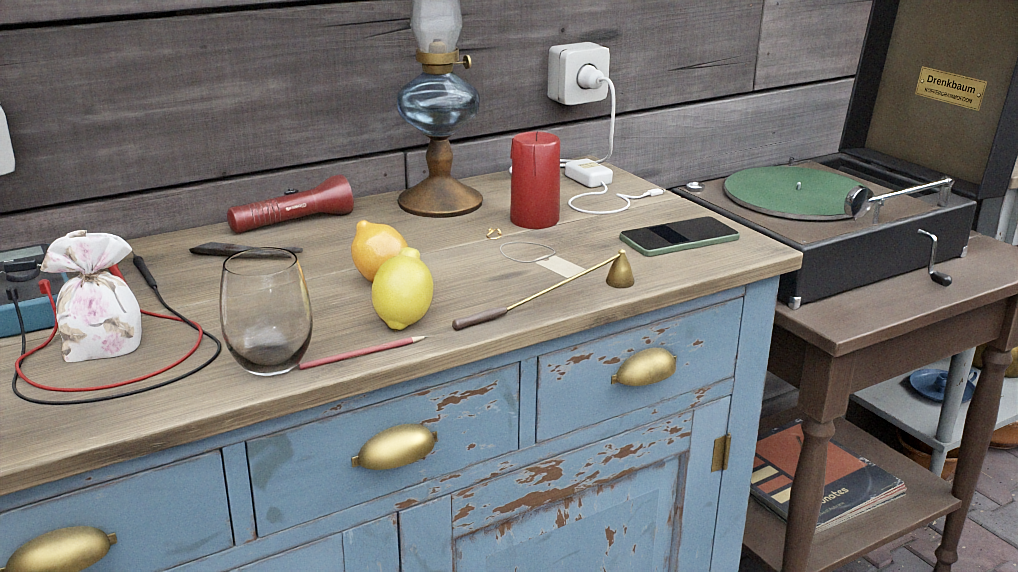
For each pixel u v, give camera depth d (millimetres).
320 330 1051
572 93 1508
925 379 2226
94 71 1190
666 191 1458
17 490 832
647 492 1304
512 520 1199
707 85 1711
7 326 1023
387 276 1030
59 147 1202
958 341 1614
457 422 1082
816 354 1447
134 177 1262
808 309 1467
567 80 1494
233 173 1328
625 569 1342
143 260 1199
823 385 1448
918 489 1859
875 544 1721
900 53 1774
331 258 1224
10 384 946
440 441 1080
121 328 981
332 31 1325
